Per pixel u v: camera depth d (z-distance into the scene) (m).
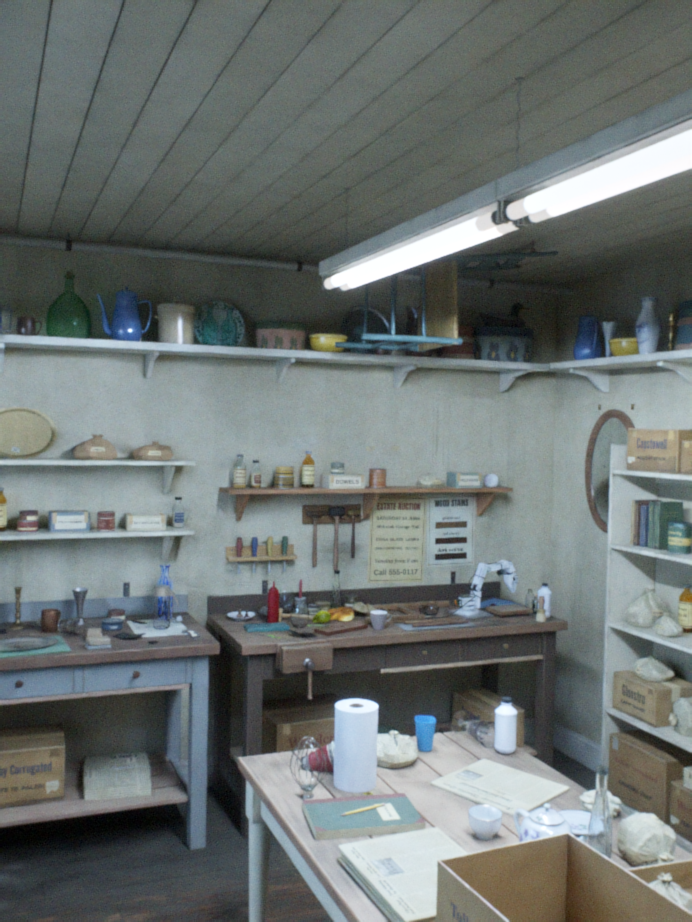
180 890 3.487
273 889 3.509
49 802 3.750
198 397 4.401
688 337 3.852
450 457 4.937
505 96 2.248
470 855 1.759
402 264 2.761
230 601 4.479
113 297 4.231
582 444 4.938
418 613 4.457
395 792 2.541
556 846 1.848
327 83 2.188
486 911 1.577
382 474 4.604
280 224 3.748
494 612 4.543
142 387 4.298
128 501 4.294
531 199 1.997
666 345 4.332
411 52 1.996
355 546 4.745
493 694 4.813
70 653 3.576
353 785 2.521
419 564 4.886
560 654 5.111
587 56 1.997
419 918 1.825
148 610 4.328
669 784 3.956
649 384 4.442
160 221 3.740
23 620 4.116
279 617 4.303
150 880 3.558
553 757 4.986
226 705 4.420
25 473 4.115
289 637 4.008
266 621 4.320
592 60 2.018
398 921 1.858
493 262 4.188
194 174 3.018
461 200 2.274
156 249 4.139
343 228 3.798
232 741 4.534
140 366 4.291
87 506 4.224
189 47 1.995
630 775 4.155
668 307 4.322
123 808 3.738
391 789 2.553
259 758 2.765
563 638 5.086
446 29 1.877
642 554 4.355
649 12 1.781
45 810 3.677
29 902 3.377
